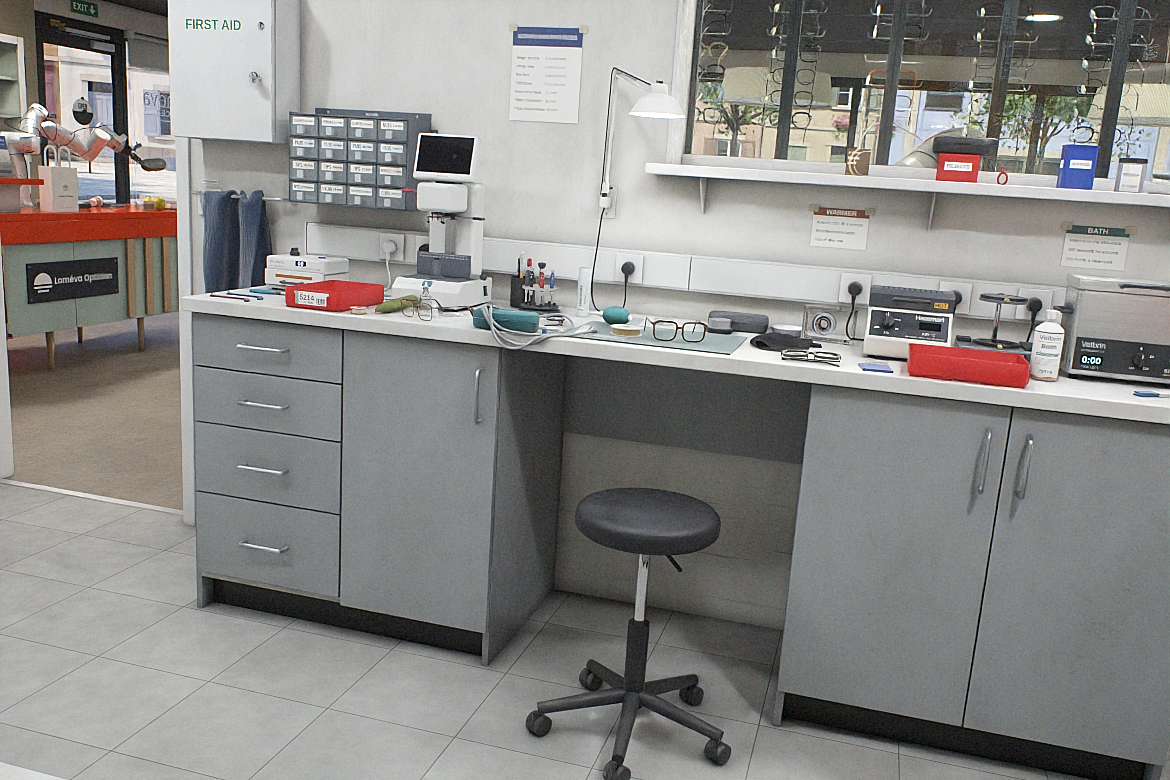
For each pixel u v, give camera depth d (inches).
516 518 106.95
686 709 97.90
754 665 107.94
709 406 113.96
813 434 89.00
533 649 108.19
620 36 109.75
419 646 107.12
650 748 90.71
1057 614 86.00
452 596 102.39
